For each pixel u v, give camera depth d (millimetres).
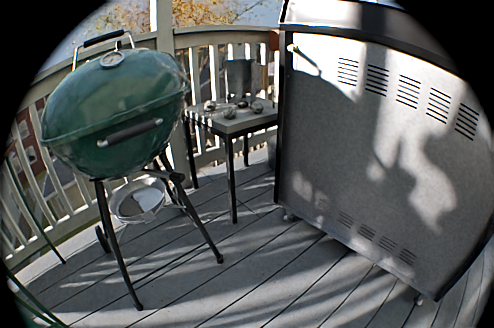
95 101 352
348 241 900
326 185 862
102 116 375
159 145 577
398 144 569
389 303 781
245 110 976
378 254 814
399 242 715
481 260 836
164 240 1075
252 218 1186
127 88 383
